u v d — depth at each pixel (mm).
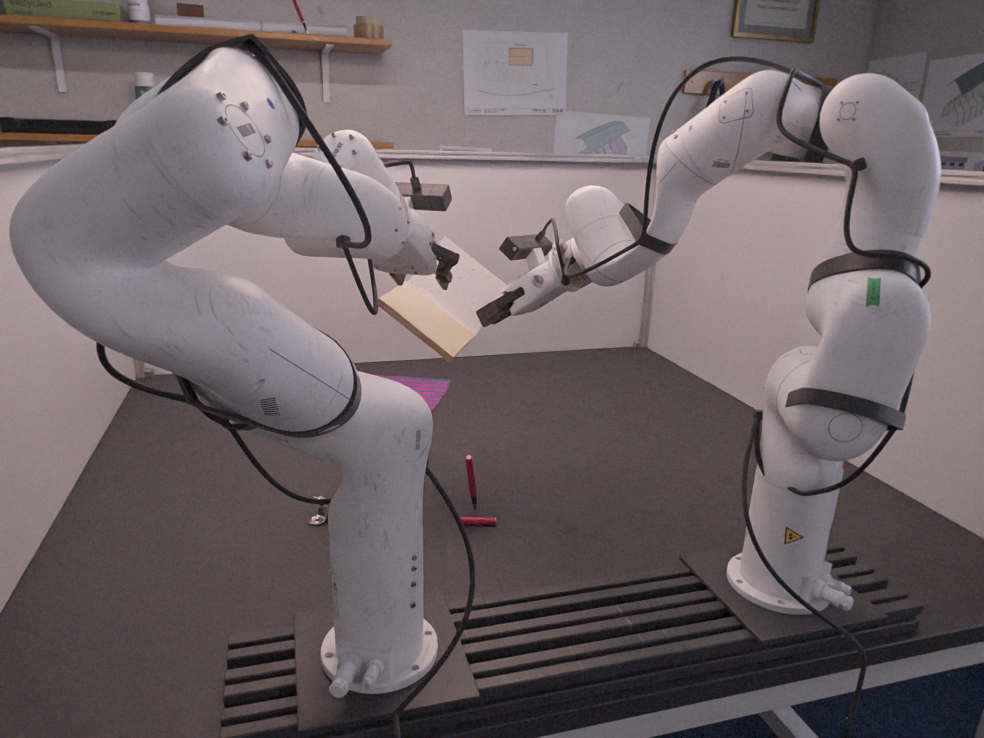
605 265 939
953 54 2723
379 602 690
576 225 971
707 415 1591
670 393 1726
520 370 1872
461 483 1246
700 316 1830
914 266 690
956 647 922
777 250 1528
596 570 1002
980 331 1091
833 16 2994
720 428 1519
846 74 3099
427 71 2601
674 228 894
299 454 1343
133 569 977
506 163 1839
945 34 2749
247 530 1080
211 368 482
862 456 1336
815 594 839
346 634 712
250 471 1270
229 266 1731
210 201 429
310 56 2475
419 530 702
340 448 642
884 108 678
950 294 1137
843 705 1874
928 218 716
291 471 1274
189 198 425
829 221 1377
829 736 1774
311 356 541
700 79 2894
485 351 1992
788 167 1456
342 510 664
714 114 818
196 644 836
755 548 792
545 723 748
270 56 527
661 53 2832
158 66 2355
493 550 1044
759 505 852
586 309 2038
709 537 1094
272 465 1296
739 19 2868
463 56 2619
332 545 694
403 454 641
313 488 1215
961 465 1138
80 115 2336
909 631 888
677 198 874
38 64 2260
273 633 798
